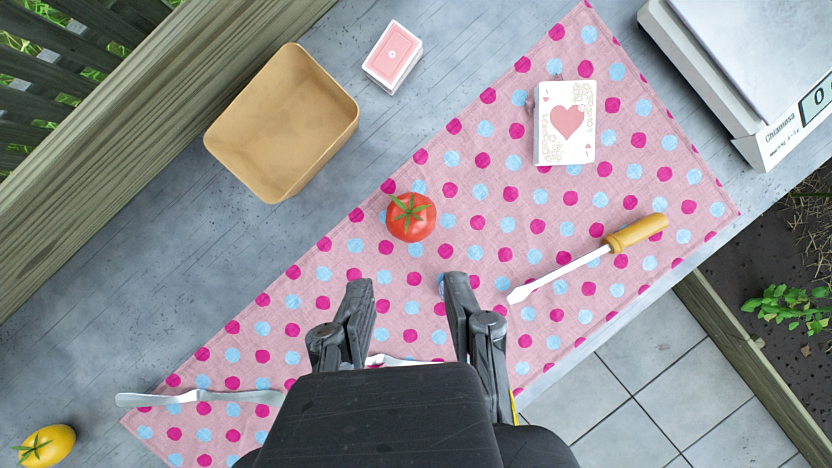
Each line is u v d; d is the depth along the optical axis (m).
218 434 0.382
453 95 0.343
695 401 1.348
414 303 0.369
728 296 1.129
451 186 0.354
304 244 0.358
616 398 1.335
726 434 1.373
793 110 0.327
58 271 0.354
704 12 0.296
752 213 0.370
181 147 0.336
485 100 0.344
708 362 1.328
